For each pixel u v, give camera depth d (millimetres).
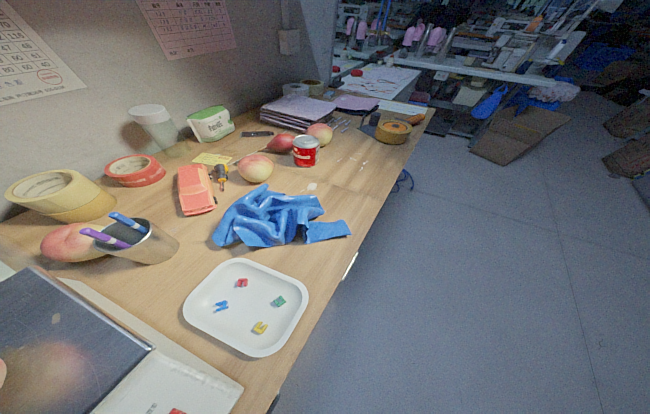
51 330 218
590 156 2077
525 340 929
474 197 1570
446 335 927
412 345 894
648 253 1291
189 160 573
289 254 390
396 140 660
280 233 373
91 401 184
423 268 1146
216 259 376
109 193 452
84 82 421
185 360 237
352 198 501
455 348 895
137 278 345
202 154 593
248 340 284
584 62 4839
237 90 742
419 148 2022
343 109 843
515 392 804
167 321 305
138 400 201
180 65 551
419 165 1824
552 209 1521
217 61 629
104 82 445
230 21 603
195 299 313
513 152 1747
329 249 401
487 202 1539
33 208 358
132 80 483
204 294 324
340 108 848
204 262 371
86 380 193
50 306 233
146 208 449
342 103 836
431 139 2158
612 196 1659
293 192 505
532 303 1043
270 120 704
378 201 498
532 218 1449
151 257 337
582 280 1143
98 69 428
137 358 206
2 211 414
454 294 1055
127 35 439
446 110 2713
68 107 419
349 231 416
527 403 784
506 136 1725
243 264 355
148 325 282
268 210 416
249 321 307
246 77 747
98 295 298
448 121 2211
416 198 1531
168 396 209
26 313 228
